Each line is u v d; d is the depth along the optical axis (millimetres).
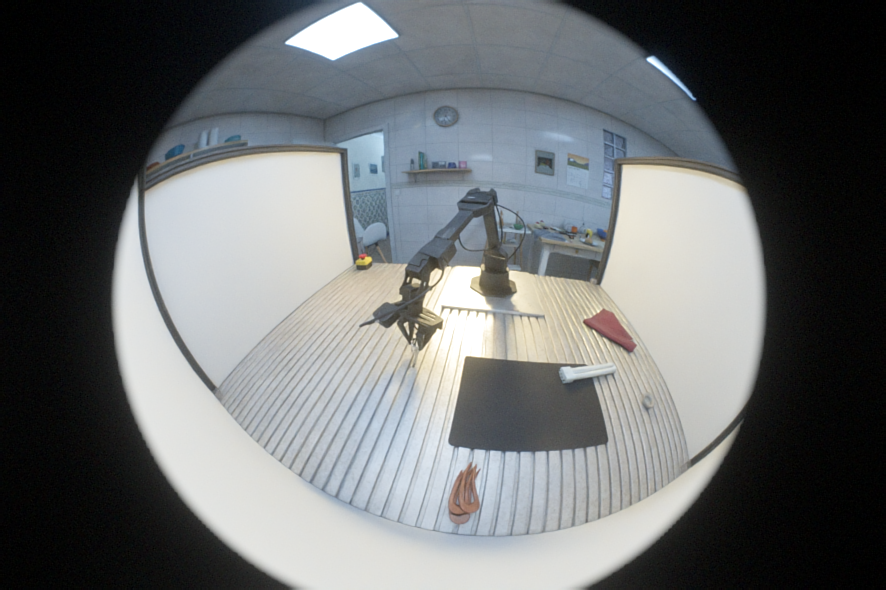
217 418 138
